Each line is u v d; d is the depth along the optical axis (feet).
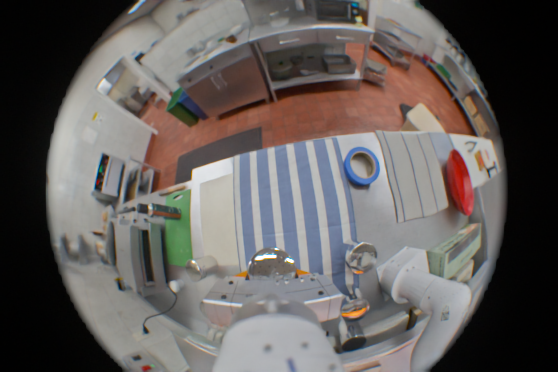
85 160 2.223
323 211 1.200
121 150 4.858
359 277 0.983
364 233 1.067
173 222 1.952
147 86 6.671
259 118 5.368
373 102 4.346
